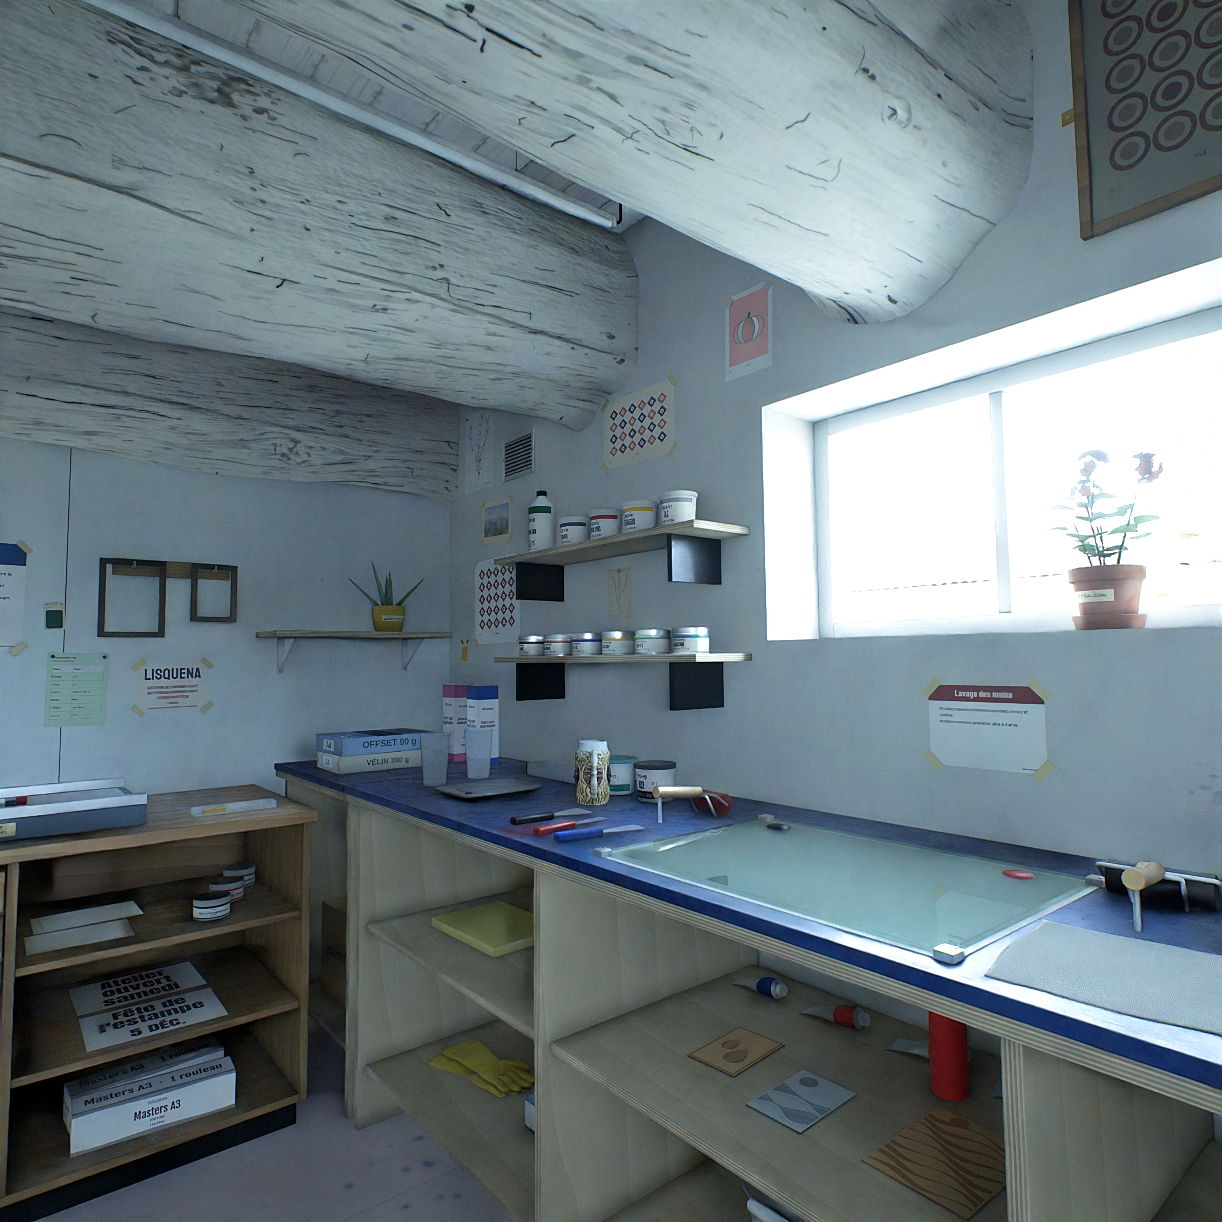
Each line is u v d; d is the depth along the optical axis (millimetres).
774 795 1784
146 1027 1901
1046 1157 795
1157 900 1030
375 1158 1914
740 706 1871
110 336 2316
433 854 2205
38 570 2213
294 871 2113
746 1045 1392
